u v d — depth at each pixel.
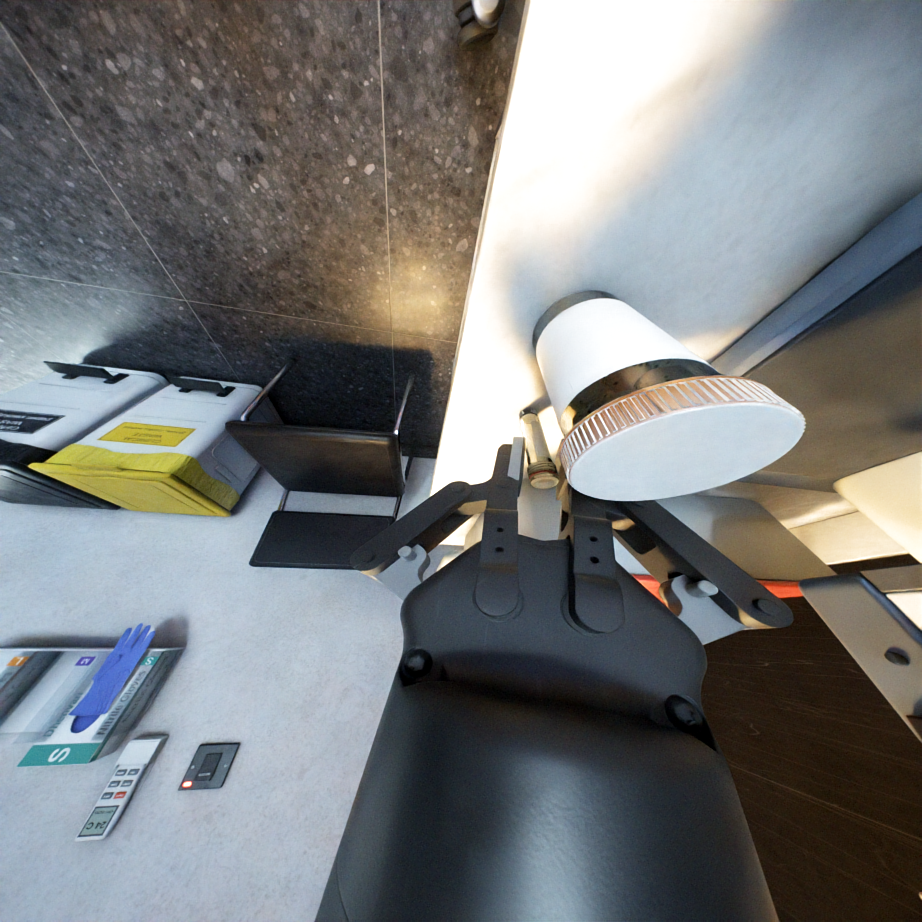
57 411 0.836
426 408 1.219
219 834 0.573
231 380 1.093
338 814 0.615
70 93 0.503
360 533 0.963
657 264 0.102
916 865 0.249
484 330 0.125
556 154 0.079
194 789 0.602
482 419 0.179
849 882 0.282
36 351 0.986
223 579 0.896
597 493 0.079
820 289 0.098
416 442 1.395
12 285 0.793
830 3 0.059
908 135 0.075
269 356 0.993
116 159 0.574
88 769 0.602
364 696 0.757
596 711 0.058
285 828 0.591
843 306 0.097
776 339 0.111
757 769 0.364
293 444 0.778
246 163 0.577
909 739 0.262
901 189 0.084
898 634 0.111
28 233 0.686
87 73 0.485
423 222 0.658
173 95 0.504
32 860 0.522
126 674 0.653
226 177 0.596
